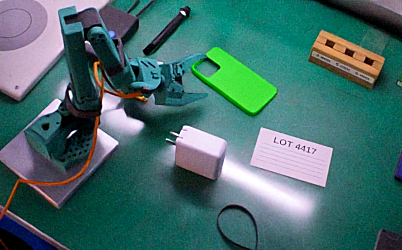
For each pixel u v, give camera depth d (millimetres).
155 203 798
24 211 775
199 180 824
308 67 968
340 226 792
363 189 831
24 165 802
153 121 881
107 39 658
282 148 863
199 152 772
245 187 822
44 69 911
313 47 942
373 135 891
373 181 840
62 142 784
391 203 819
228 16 1029
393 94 945
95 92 763
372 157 866
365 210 810
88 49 923
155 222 780
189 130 788
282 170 840
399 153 873
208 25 1012
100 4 1002
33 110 879
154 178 822
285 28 1021
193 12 1030
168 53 966
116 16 972
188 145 774
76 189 795
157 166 834
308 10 1055
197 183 821
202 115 894
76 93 721
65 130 776
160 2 1041
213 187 819
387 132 896
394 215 807
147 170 829
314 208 808
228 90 914
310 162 851
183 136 781
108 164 830
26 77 893
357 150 872
